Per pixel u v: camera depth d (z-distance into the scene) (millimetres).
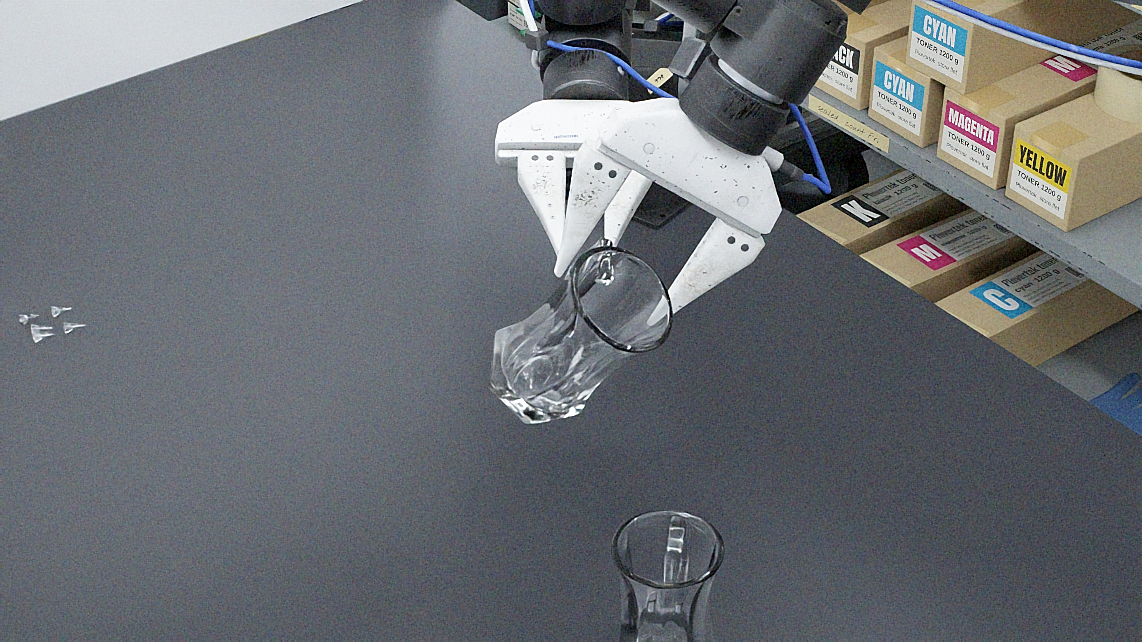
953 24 2235
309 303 1477
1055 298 2580
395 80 1766
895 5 2461
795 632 1184
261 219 1575
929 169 2341
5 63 1689
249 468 1317
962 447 1328
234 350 1428
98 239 1553
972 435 1339
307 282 1500
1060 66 2323
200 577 1229
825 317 1456
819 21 975
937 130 2361
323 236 1553
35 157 1660
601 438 1340
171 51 1791
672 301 1063
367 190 1610
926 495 1288
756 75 985
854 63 2409
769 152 1030
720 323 1451
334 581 1225
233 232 1559
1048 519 1267
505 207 1586
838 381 1391
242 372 1406
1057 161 2174
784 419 1356
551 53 1192
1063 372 2609
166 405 1375
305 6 1861
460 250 1535
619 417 1359
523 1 1185
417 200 1597
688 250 1532
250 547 1252
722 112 996
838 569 1230
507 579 1225
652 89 1182
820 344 1428
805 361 1411
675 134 1013
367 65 1790
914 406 1366
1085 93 2298
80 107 1731
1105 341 2666
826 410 1363
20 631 1190
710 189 1028
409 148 1666
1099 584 1216
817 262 1516
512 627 1190
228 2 1804
